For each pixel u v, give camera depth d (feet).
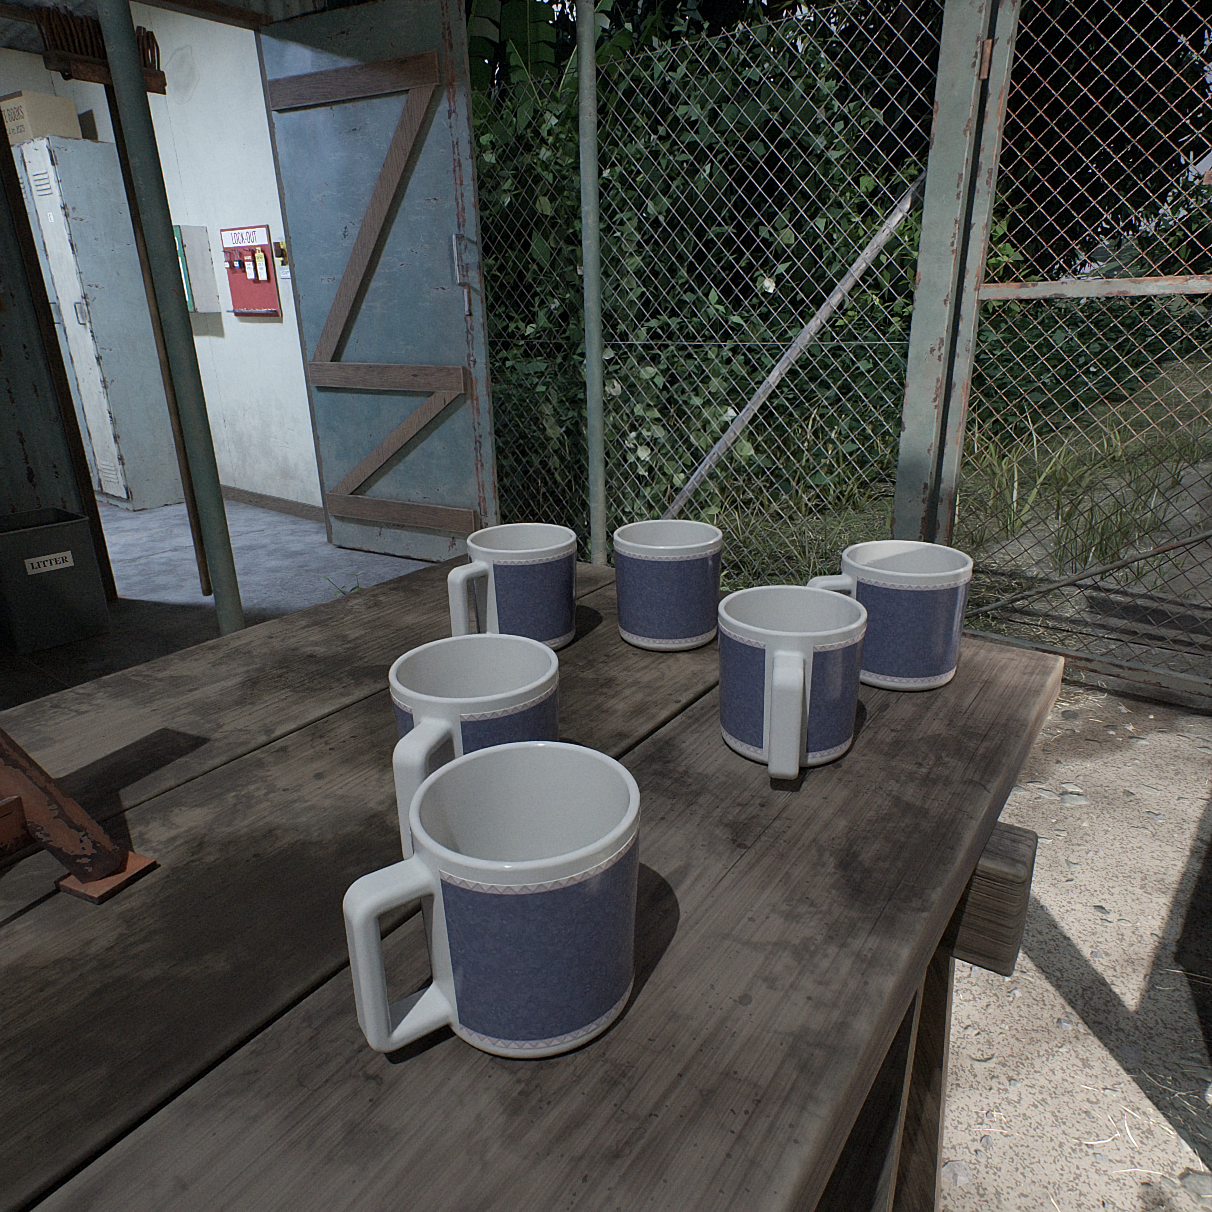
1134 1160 3.760
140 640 9.637
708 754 1.682
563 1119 0.950
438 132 10.113
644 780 1.597
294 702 1.944
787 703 1.468
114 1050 1.058
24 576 9.149
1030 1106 3.993
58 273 14.722
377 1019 0.974
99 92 15.327
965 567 1.854
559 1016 0.993
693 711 1.857
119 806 1.563
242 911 1.284
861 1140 1.625
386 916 1.264
